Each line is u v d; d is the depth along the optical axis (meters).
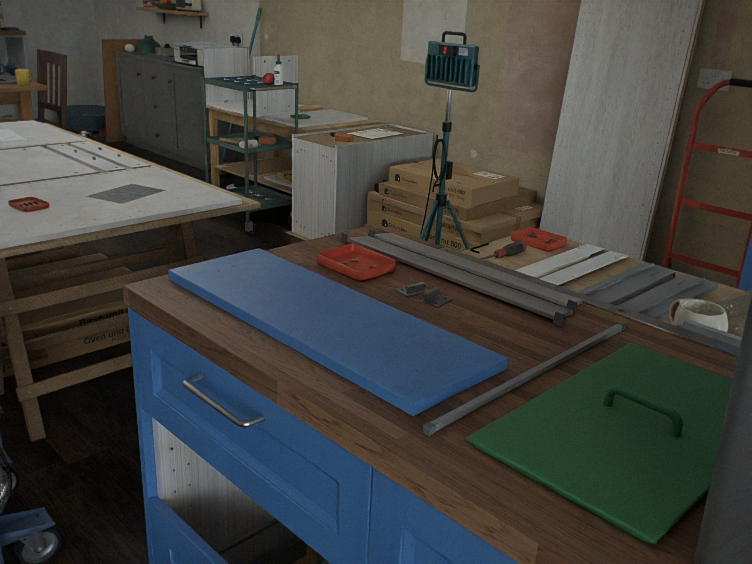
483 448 0.857
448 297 1.298
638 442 0.879
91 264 2.667
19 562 1.919
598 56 3.645
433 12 4.443
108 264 2.718
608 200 3.717
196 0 6.017
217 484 1.535
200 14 6.045
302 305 1.196
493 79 4.246
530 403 0.951
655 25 3.427
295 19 5.346
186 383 1.127
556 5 3.862
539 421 0.912
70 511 2.109
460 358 1.048
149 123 6.351
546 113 4.049
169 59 6.091
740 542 0.653
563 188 3.887
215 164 5.398
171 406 1.272
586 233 3.830
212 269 1.328
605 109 3.659
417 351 1.062
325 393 0.978
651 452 0.860
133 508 2.132
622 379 1.023
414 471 0.839
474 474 0.828
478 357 1.054
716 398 0.986
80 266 2.640
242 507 1.607
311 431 0.977
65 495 2.172
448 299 1.290
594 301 1.312
